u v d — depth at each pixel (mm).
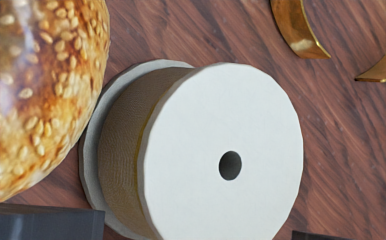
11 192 157
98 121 197
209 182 185
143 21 206
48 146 156
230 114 186
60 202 196
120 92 199
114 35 201
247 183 191
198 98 181
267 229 197
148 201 175
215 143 185
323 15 244
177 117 178
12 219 66
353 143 257
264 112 193
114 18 201
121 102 192
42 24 153
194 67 213
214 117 184
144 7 206
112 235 206
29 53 151
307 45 230
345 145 255
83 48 160
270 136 195
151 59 208
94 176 197
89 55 162
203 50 218
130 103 189
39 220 75
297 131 200
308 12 240
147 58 207
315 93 245
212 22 219
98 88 168
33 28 152
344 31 250
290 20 227
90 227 99
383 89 263
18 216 68
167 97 177
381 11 259
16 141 150
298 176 201
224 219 188
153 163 175
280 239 241
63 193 196
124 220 195
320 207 251
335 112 251
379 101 263
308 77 242
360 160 260
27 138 152
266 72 232
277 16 230
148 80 194
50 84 154
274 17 231
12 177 153
